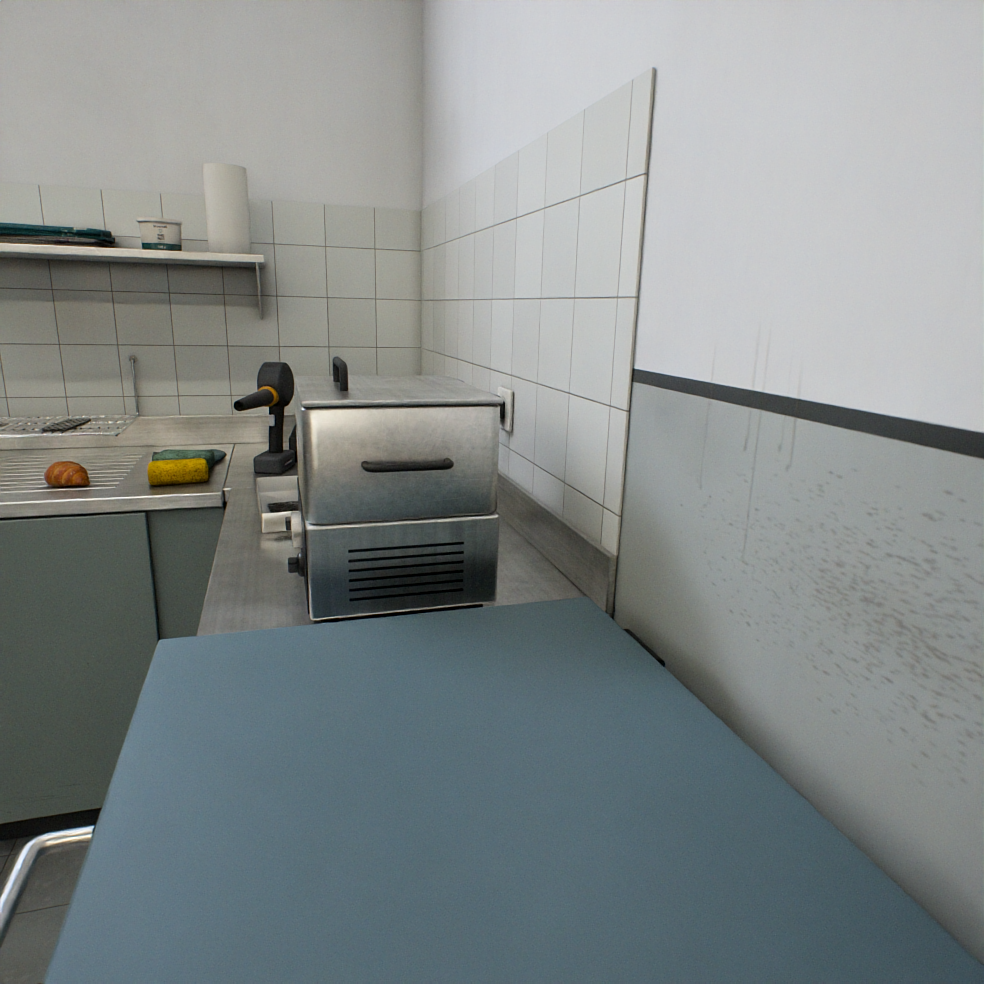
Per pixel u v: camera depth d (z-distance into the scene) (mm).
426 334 2192
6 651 1581
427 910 450
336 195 2108
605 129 974
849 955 426
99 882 464
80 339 2003
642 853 502
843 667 611
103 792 1728
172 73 1912
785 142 647
